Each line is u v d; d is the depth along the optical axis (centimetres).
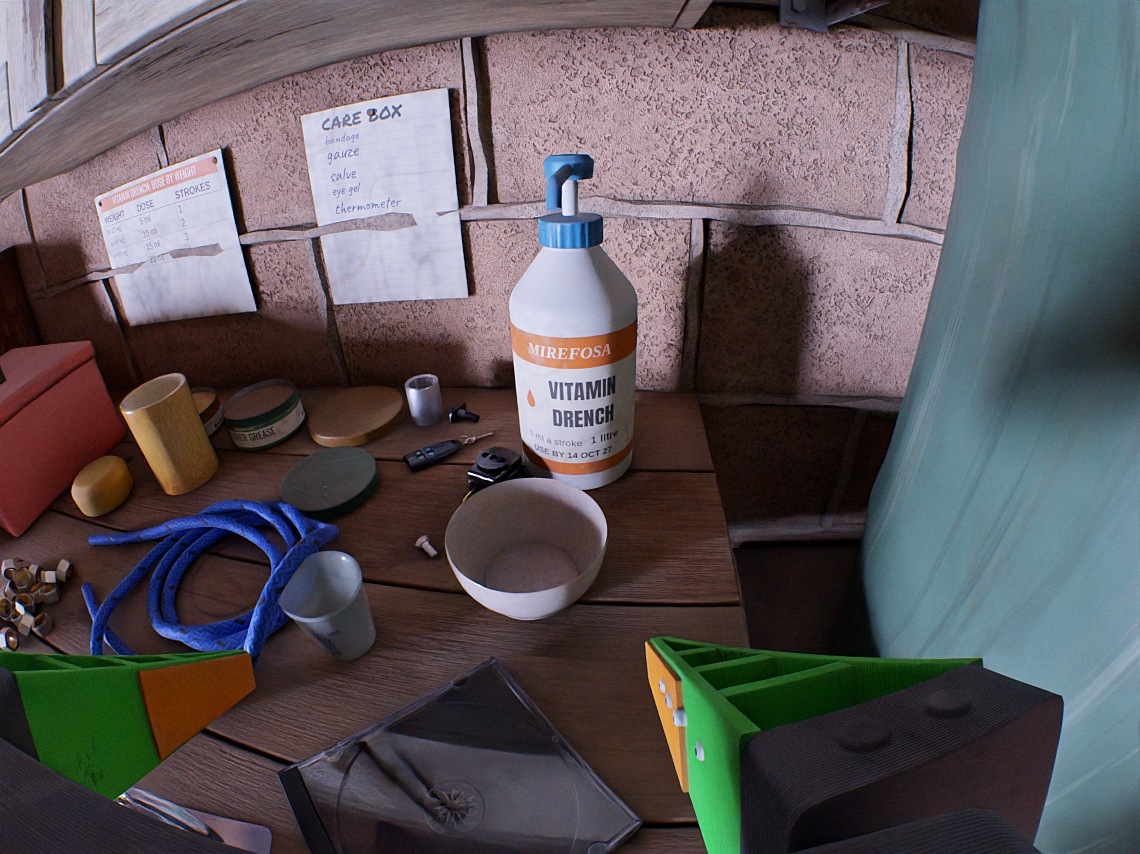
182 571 31.4
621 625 29.2
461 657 27.5
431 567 33.7
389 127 40.9
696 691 5.4
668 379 53.4
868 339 48.0
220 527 34.6
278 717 23.2
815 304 46.9
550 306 32.0
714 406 54.7
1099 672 10.3
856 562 37.4
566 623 29.5
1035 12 10.2
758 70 35.6
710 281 47.1
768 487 60.1
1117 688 9.3
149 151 42.4
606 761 21.9
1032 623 14.2
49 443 37.5
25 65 13.3
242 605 30.0
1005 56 13.8
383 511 38.7
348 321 53.3
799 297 46.7
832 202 41.1
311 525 35.6
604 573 32.9
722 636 27.9
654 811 19.4
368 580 32.8
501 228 46.3
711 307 48.5
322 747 22.0
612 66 37.1
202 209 45.9
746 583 58.9
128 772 5.2
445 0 23.9
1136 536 9.5
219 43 20.9
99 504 35.8
